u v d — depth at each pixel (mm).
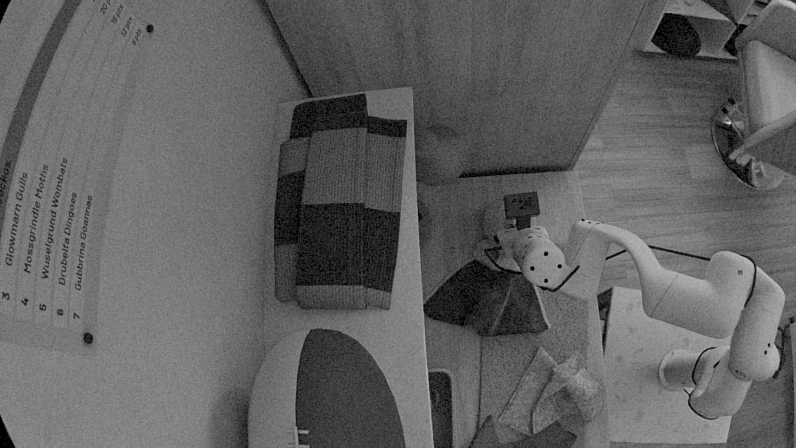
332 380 381
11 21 132
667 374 1093
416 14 633
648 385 1117
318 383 375
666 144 2057
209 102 442
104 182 259
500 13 643
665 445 1618
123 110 281
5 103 143
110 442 216
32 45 159
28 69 160
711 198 1967
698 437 1057
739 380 722
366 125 624
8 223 152
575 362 1039
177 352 344
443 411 1019
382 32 665
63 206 210
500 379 1042
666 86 2167
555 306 1095
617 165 2021
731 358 629
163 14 327
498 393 1031
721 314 586
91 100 237
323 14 605
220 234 465
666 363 1123
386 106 659
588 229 731
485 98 880
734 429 1614
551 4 625
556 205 1180
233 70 502
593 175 2006
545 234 876
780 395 1645
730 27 1919
